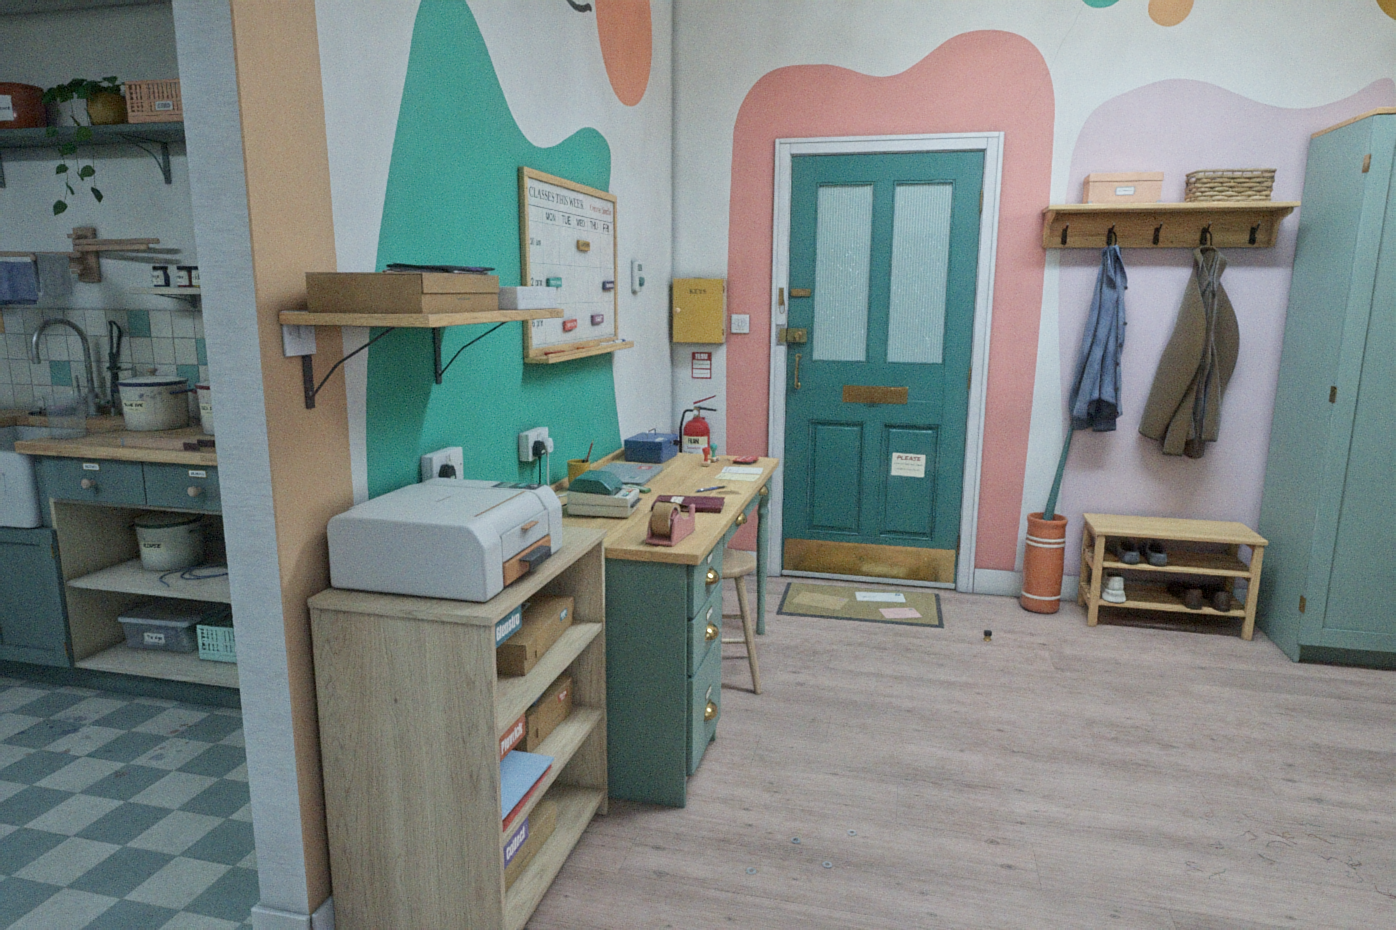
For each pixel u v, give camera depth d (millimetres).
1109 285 3732
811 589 4232
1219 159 3663
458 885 1809
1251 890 2133
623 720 2444
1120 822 2402
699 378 4352
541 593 2337
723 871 2186
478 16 2336
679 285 4203
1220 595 3675
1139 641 3652
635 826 2367
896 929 1992
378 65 1925
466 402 2383
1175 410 3738
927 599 4109
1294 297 3628
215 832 2326
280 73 1636
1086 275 3862
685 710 2400
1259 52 3562
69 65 3313
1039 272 3904
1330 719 2995
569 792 2389
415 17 2053
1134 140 3723
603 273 3325
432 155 2154
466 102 2299
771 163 4087
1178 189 3718
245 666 1771
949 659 3458
